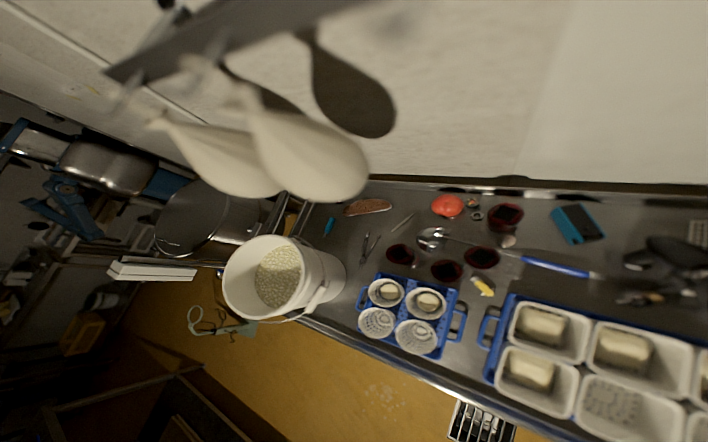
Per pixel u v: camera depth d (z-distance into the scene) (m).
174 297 2.469
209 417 1.502
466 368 0.555
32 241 2.202
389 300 0.676
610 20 0.257
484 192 0.672
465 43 0.319
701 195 0.526
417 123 0.515
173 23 0.370
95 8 0.412
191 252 1.030
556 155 0.509
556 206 0.594
